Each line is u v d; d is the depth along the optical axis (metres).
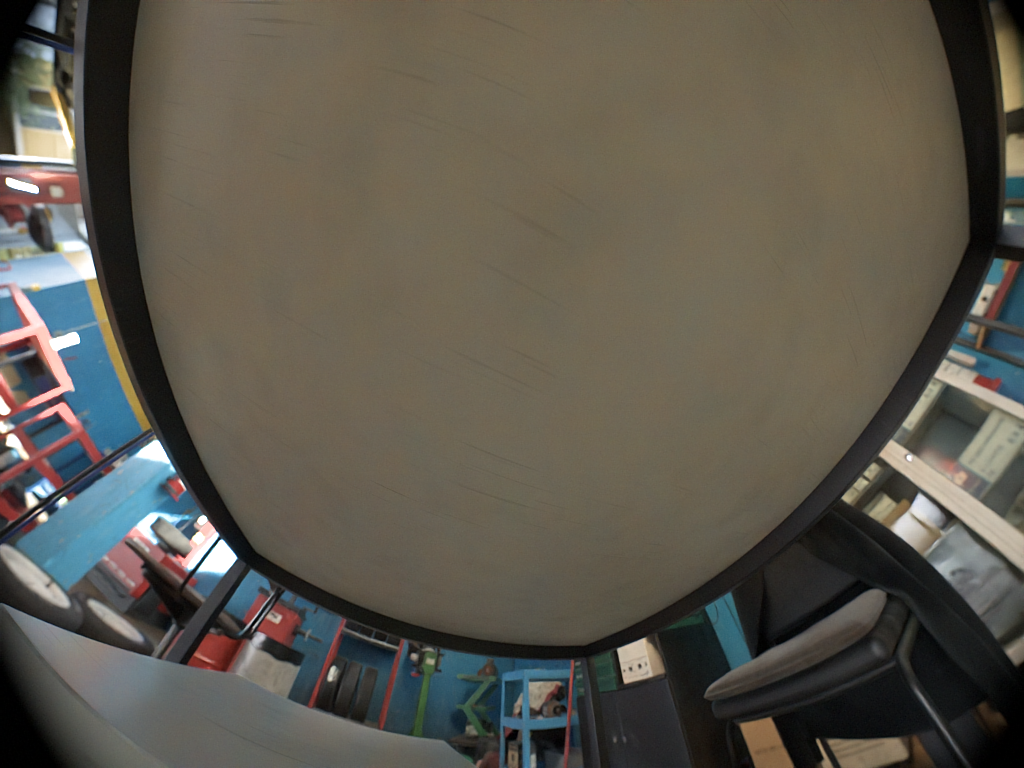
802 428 0.174
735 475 0.195
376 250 0.112
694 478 0.191
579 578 0.273
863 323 0.122
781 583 0.431
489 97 0.084
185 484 0.188
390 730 1.386
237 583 0.282
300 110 0.076
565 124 0.089
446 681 2.093
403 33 0.066
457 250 0.115
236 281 0.112
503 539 0.222
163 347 0.129
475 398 0.151
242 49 0.051
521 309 0.128
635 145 0.092
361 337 0.133
